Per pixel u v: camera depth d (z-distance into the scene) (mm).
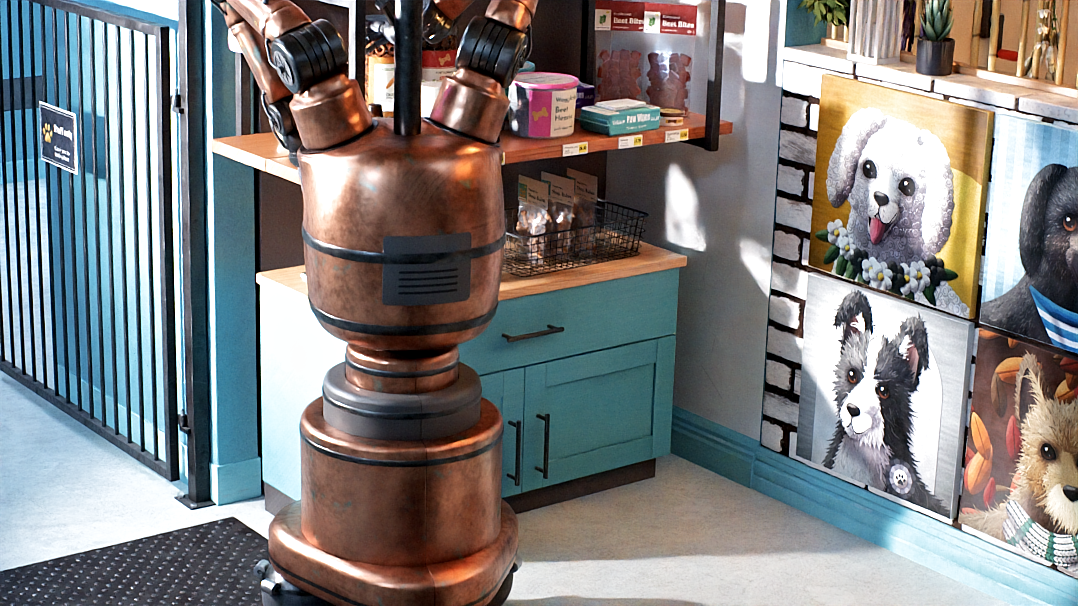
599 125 4412
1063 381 3969
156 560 4281
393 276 3505
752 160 4655
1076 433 3960
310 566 3725
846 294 4437
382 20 4022
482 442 3683
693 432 4948
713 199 4787
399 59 3559
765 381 4740
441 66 4448
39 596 4080
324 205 3541
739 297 4763
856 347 4436
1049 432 4017
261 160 4100
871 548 4458
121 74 4690
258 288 4548
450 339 3593
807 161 4510
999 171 4026
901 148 4237
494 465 3741
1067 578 4055
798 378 4638
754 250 4695
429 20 3867
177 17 4413
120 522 4485
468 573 3657
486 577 3695
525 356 4440
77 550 4323
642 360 4667
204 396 4545
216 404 4536
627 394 4675
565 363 4519
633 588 4222
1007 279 4051
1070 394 3959
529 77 4398
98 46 4773
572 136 4392
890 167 4271
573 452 4612
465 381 3742
